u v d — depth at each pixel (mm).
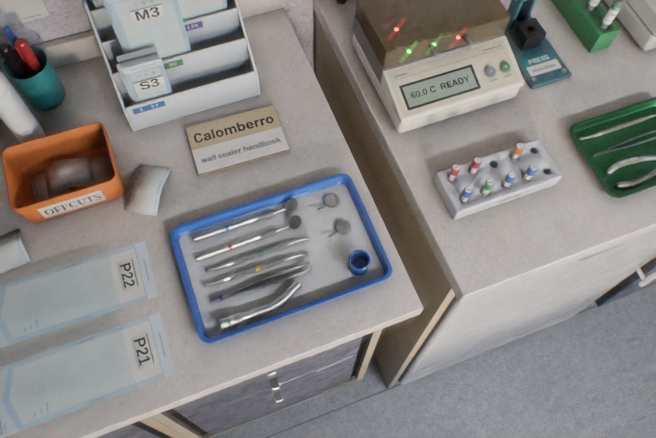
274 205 911
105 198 893
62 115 978
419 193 930
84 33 991
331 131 977
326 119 987
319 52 1199
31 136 912
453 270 875
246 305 840
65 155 933
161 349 811
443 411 1650
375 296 854
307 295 849
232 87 963
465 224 908
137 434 1176
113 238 883
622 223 916
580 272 1130
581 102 1017
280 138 959
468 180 911
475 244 894
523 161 928
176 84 961
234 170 940
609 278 1336
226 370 803
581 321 1774
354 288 841
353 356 1308
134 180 914
